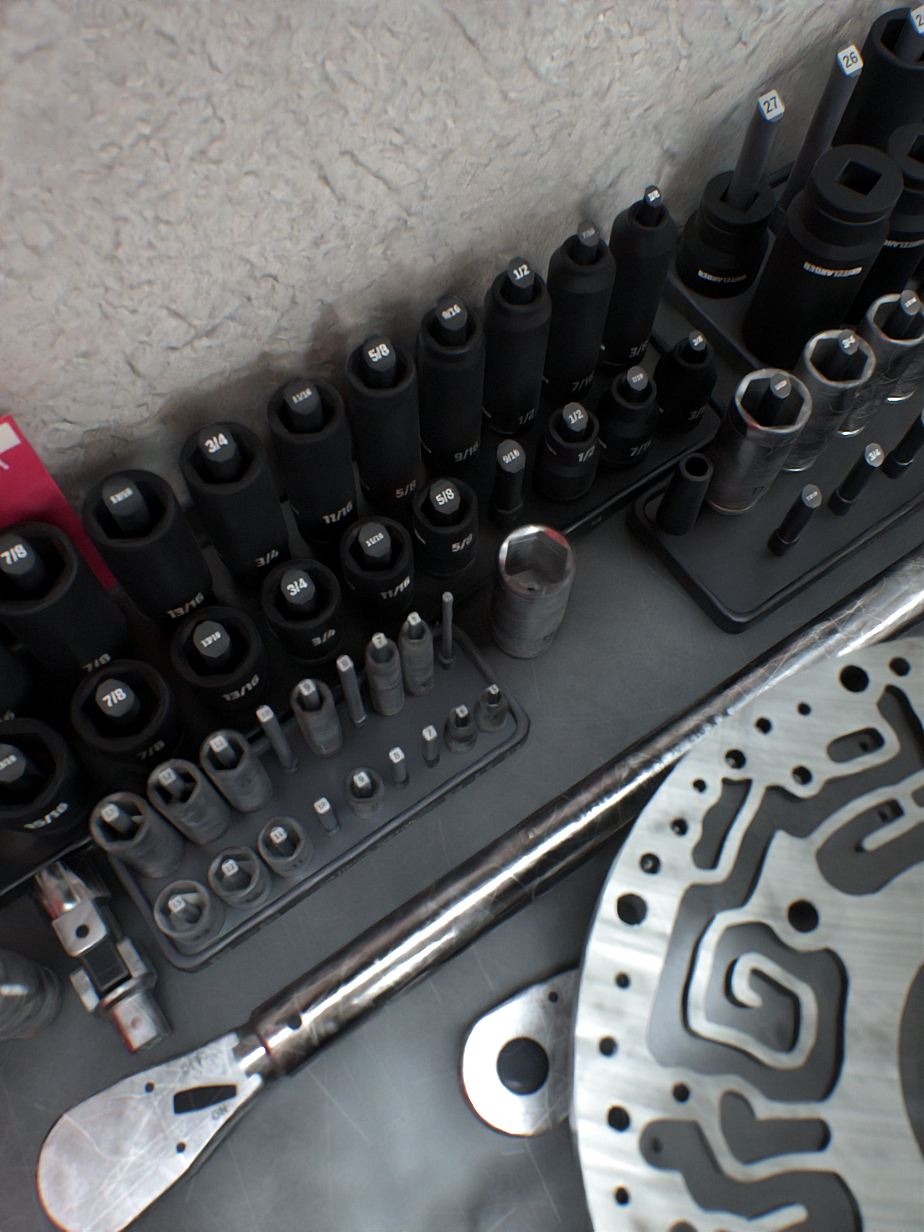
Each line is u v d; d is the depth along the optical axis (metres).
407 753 0.389
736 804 0.291
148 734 0.349
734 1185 0.254
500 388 0.413
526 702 0.405
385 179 0.362
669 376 0.423
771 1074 0.264
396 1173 0.341
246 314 0.373
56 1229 0.334
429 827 0.385
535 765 0.395
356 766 0.387
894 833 0.282
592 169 0.431
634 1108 0.255
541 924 0.372
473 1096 0.319
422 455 0.437
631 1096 0.256
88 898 0.352
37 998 0.334
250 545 0.376
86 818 0.377
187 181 0.313
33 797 0.358
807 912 0.281
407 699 0.397
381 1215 0.336
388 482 0.409
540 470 0.419
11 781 0.339
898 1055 0.266
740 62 0.436
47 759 0.368
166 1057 0.353
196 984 0.362
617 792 0.358
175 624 0.393
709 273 0.463
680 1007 0.269
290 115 0.317
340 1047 0.355
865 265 0.407
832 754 0.297
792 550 0.425
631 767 0.362
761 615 0.411
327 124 0.328
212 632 0.357
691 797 0.285
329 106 0.323
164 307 0.346
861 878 0.283
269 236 0.350
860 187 0.398
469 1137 0.345
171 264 0.334
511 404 0.421
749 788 0.289
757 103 0.403
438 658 0.399
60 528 0.363
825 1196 0.254
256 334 0.384
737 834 0.281
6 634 0.393
